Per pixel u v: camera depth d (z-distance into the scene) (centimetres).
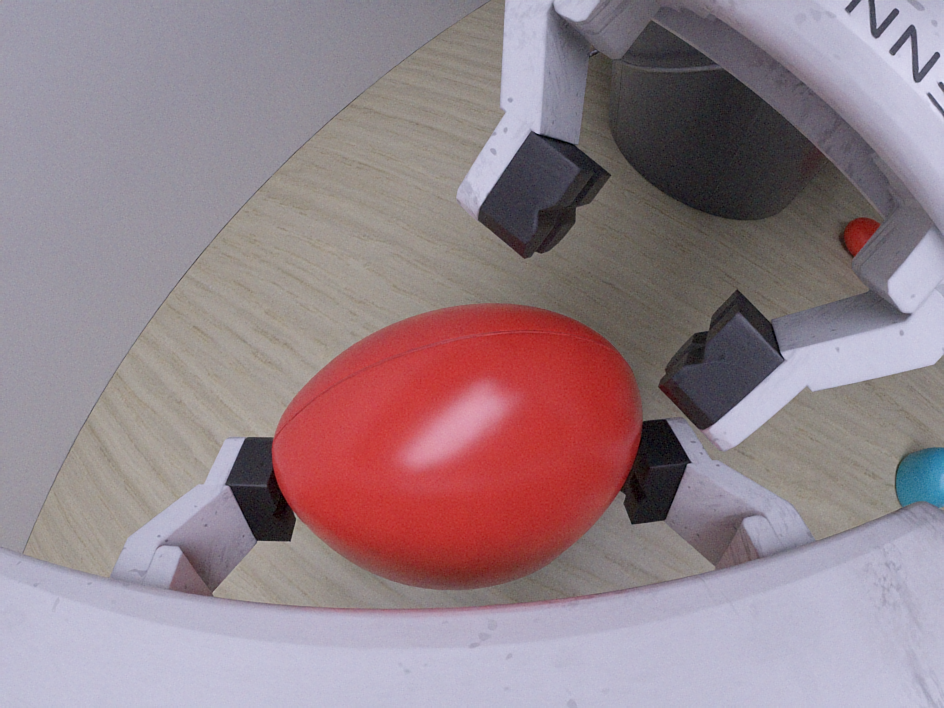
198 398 37.3
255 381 37.5
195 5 25.2
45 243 25.4
